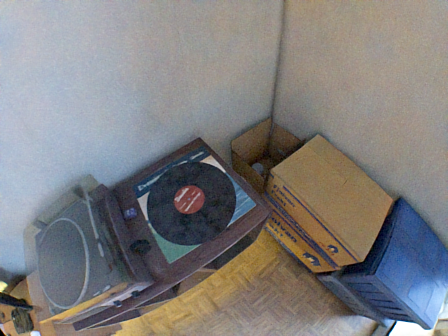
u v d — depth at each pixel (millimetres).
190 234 449
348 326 541
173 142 667
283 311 709
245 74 676
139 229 462
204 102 642
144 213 490
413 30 187
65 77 254
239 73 652
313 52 571
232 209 495
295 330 612
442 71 169
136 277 292
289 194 608
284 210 703
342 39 433
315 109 743
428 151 331
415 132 363
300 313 684
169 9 320
